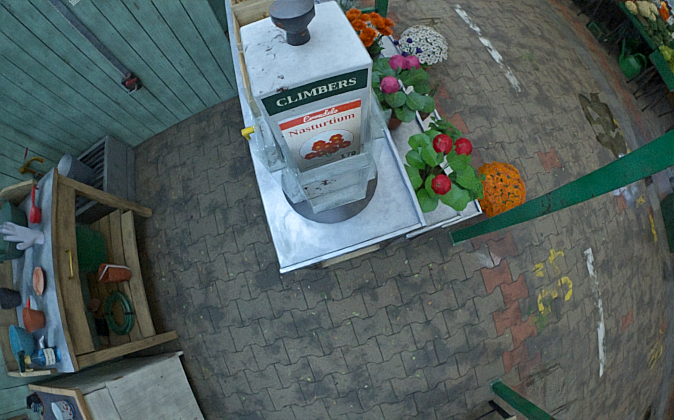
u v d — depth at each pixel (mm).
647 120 1562
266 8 683
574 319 1330
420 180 663
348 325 1423
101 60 872
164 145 1675
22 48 436
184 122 1697
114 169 1408
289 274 1485
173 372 1223
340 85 234
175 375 1227
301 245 601
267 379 1385
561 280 1386
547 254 1423
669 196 1320
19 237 545
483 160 1548
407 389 1341
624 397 1117
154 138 1694
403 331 1403
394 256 1475
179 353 1381
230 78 1495
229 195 1579
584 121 1574
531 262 1423
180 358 1419
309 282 1473
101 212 1419
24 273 675
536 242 1441
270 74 214
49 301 646
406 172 601
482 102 1618
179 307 1476
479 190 873
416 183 658
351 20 730
